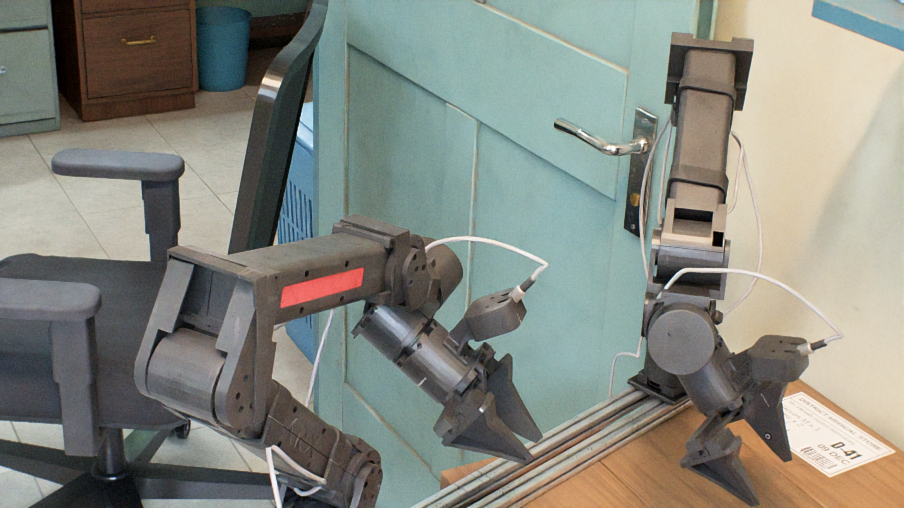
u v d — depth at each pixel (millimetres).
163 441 2771
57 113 4535
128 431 2940
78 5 4452
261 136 2011
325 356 2784
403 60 2263
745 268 1780
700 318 1252
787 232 1694
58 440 2898
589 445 1512
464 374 1252
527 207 2029
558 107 1897
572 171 1896
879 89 1517
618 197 1814
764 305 1757
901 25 1250
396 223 2413
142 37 4591
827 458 1538
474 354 1338
